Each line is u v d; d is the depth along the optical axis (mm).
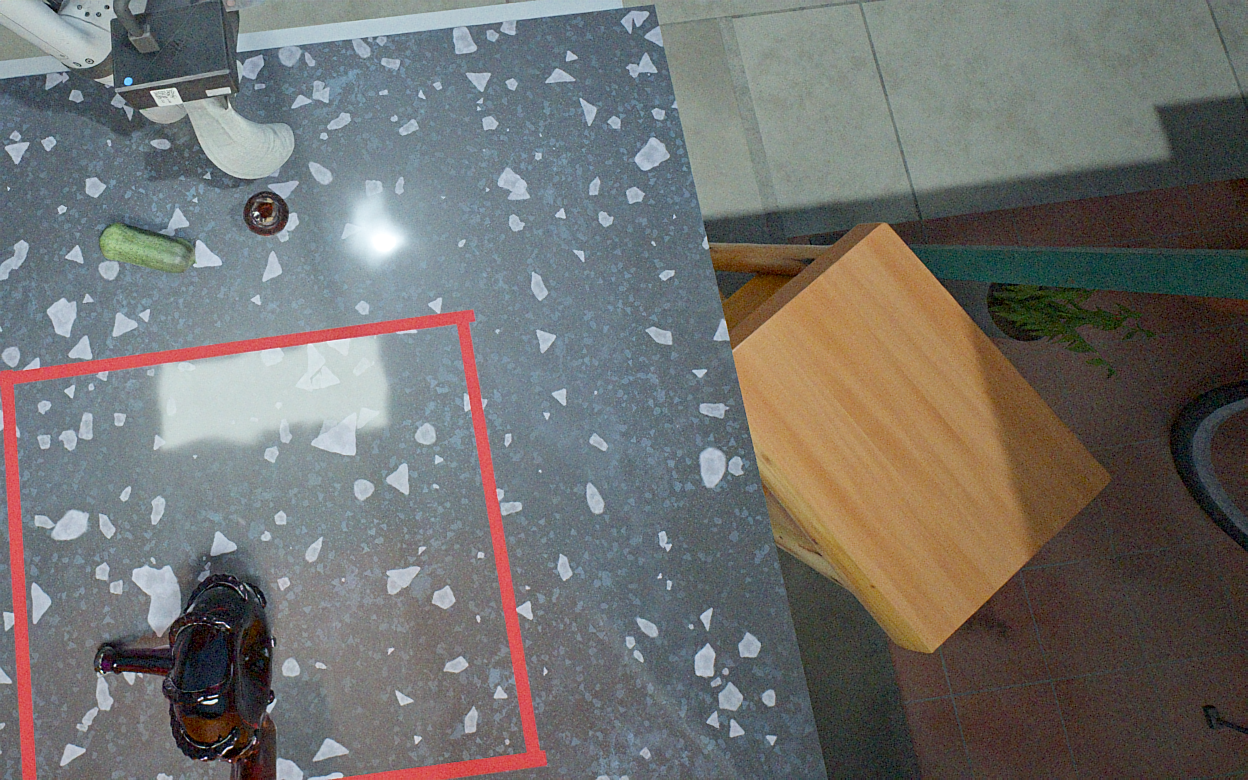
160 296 771
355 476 741
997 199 1655
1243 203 1647
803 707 708
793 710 708
